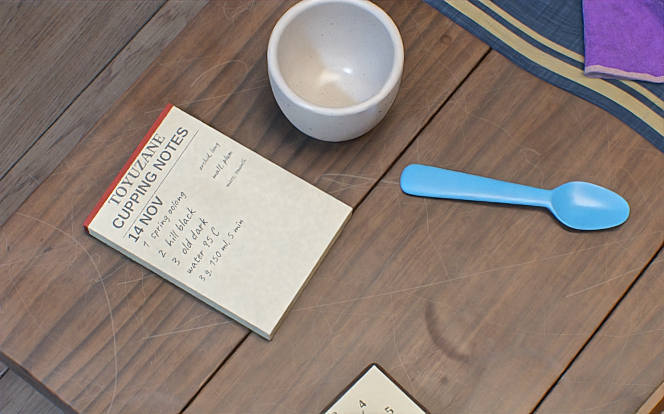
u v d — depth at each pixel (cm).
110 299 129.1
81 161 132.7
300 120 128.0
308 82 133.8
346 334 128.3
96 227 129.5
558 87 134.9
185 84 134.9
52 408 202.7
